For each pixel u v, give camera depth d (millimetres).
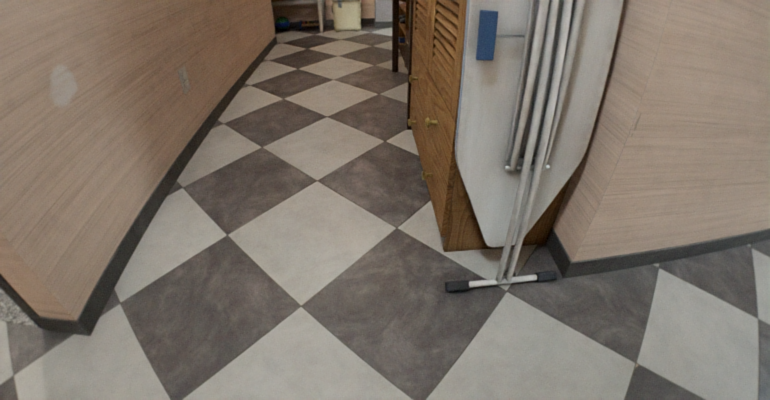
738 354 748
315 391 768
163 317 902
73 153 821
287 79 2439
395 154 1612
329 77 2451
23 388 642
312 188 1406
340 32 3646
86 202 875
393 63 2497
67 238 784
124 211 1068
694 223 965
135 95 1134
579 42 678
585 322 906
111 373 741
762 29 555
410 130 1800
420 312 955
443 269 1079
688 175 824
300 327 910
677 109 688
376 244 1166
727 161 806
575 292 992
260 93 2236
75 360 749
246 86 2355
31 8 602
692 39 580
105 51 939
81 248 839
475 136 796
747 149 784
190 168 1525
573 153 844
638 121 702
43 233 694
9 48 556
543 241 1153
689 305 914
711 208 929
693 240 1025
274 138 1737
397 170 1509
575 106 768
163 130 1347
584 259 999
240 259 1098
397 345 873
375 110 1993
